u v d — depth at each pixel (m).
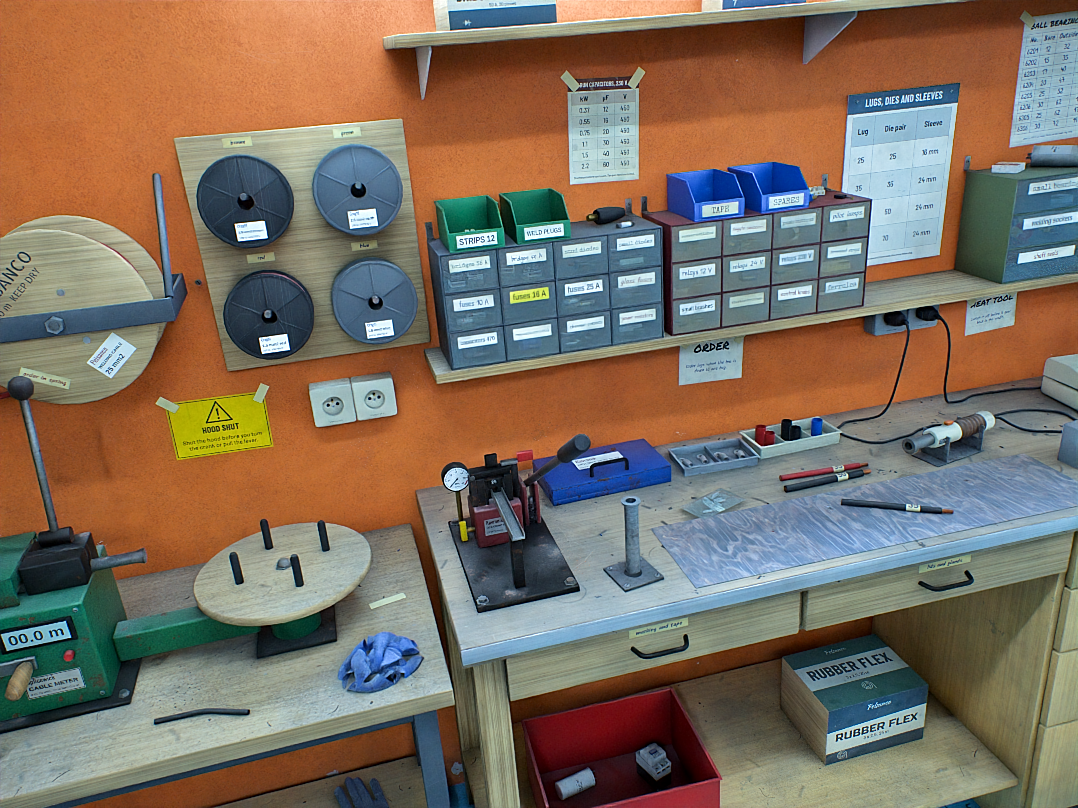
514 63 1.675
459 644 1.422
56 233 1.413
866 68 1.863
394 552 1.848
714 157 1.847
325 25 1.569
